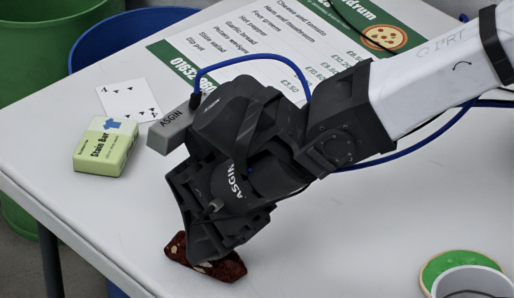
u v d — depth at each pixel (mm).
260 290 1484
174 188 1430
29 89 2403
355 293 1479
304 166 1322
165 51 1822
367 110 1281
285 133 1320
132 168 1642
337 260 1518
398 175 1626
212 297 1477
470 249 1528
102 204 1593
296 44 1831
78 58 2277
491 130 1689
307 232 1553
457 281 1377
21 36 2330
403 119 1291
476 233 1548
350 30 1855
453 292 1384
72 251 2627
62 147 1673
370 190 1606
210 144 1424
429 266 1498
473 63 1249
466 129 1691
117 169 1619
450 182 1616
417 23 1867
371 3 1904
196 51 1822
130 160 1653
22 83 2396
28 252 2626
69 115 1721
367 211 1579
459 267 1368
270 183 1358
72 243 1597
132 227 1562
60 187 1617
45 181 1625
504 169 1632
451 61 1252
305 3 1906
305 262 1516
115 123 1668
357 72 1314
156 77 1780
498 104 1470
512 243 1535
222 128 1322
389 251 1528
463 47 1247
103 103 1738
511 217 1568
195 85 1412
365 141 1305
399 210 1579
